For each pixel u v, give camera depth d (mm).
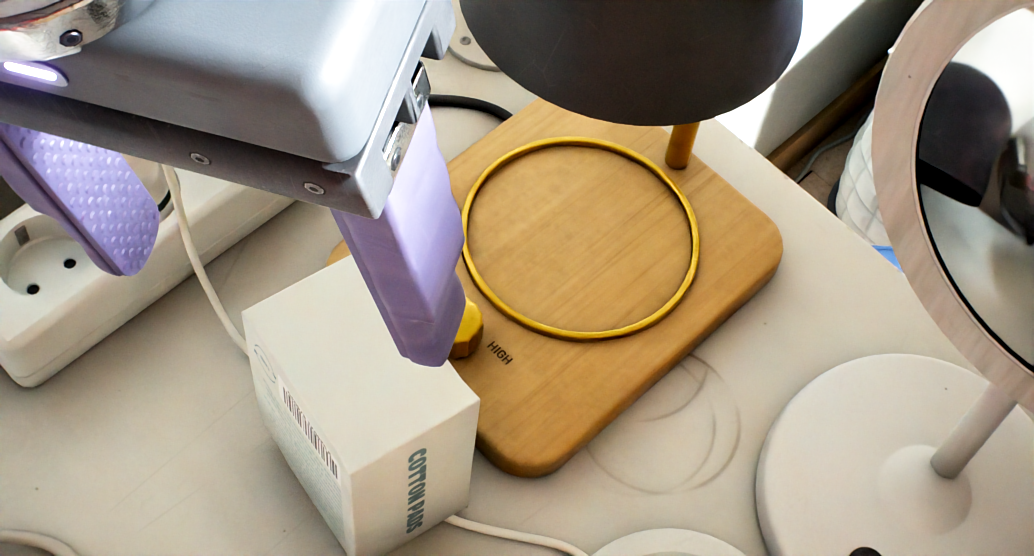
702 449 581
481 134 657
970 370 610
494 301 588
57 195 357
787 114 1484
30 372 559
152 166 561
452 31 281
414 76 281
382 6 237
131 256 405
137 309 588
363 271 332
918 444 569
